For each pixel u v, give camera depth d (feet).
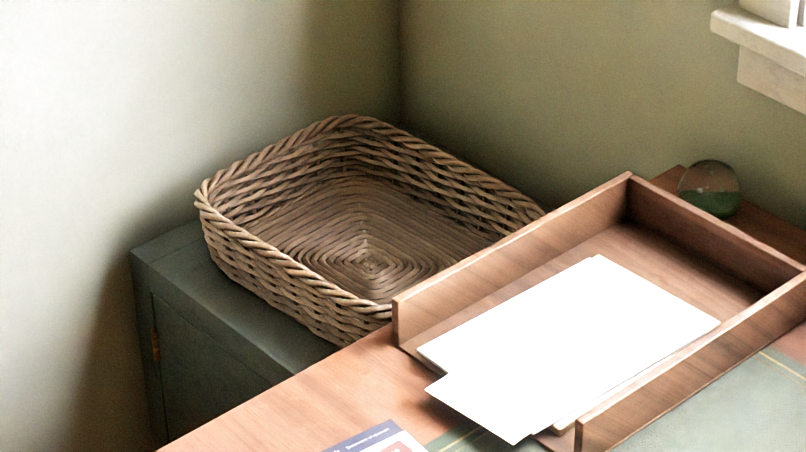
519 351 5.570
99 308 7.174
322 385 5.543
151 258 6.982
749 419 5.374
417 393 5.506
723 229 5.889
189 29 6.865
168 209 7.200
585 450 5.166
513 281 5.955
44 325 7.010
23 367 7.028
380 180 7.414
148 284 7.009
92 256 7.029
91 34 6.551
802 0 5.886
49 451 7.324
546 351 5.568
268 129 7.390
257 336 6.572
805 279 5.647
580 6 6.743
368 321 6.271
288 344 6.532
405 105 7.857
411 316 5.660
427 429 5.368
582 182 7.145
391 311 6.216
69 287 7.015
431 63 7.594
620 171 6.943
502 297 5.883
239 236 6.603
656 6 6.433
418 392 5.510
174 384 7.191
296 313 6.601
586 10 6.726
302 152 7.232
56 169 6.714
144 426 7.650
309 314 6.502
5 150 6.510
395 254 6.944
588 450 5.177
